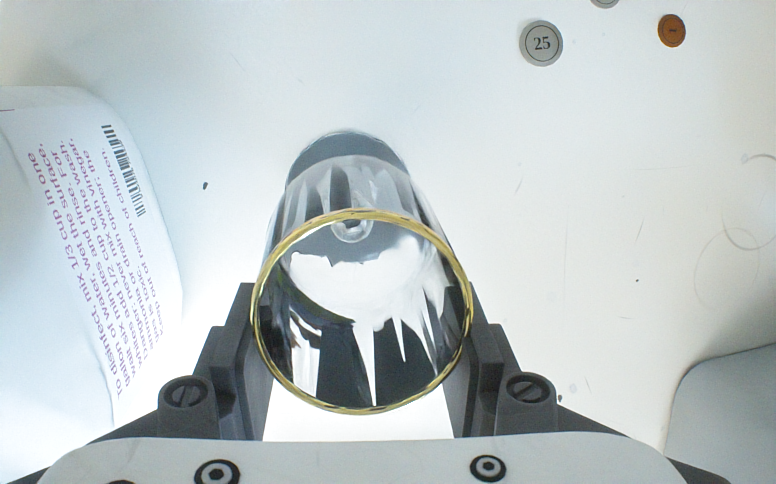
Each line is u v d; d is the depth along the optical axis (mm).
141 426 98
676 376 320
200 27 237
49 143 161
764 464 231
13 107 150
